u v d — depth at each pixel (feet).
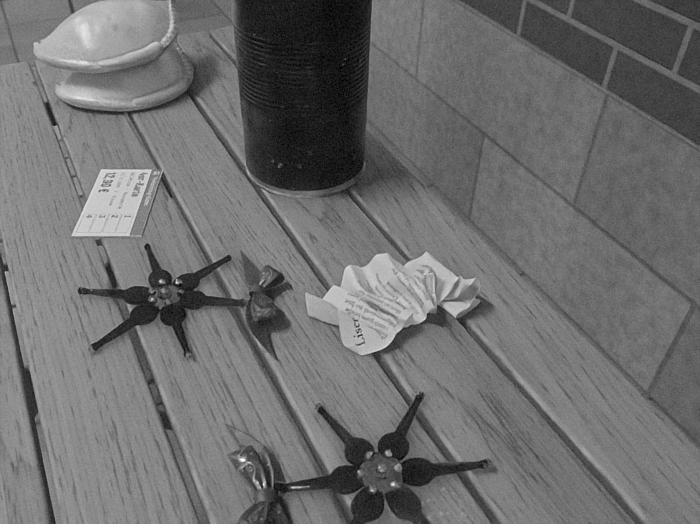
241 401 1.230
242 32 1.491
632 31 3.606
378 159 1.860
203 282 1.467
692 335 3.814
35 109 2.021
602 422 1.215
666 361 4.052
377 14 6.048
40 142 1.882
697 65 3.313
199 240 1.595
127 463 1.128
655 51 3.510
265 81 1.522
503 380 1.282
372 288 1.453
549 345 1.353
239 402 1.228
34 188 1.715
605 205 4.144
